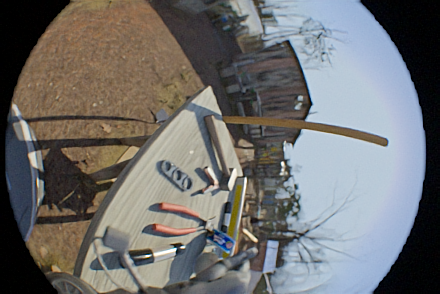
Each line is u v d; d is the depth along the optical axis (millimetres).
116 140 674
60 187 294
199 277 91
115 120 660
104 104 569
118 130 686
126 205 131
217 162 416
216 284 82
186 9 1195
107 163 606
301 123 303
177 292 63
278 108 5395
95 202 490
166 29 979
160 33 912
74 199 365
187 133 272
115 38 488
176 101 1269
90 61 387
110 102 609
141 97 851
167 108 1142
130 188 141
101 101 544
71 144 382
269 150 4228
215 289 76
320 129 267
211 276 92
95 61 422
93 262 59
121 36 528
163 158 204
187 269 214
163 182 199
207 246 312
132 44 655
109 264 78
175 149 234
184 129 263
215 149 385
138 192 152
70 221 299
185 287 72
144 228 149
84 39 256
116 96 645
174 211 215
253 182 6668
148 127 935
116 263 88
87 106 458
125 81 691
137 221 141
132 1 396
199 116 323
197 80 1692
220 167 437
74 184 383
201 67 1819
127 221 126
